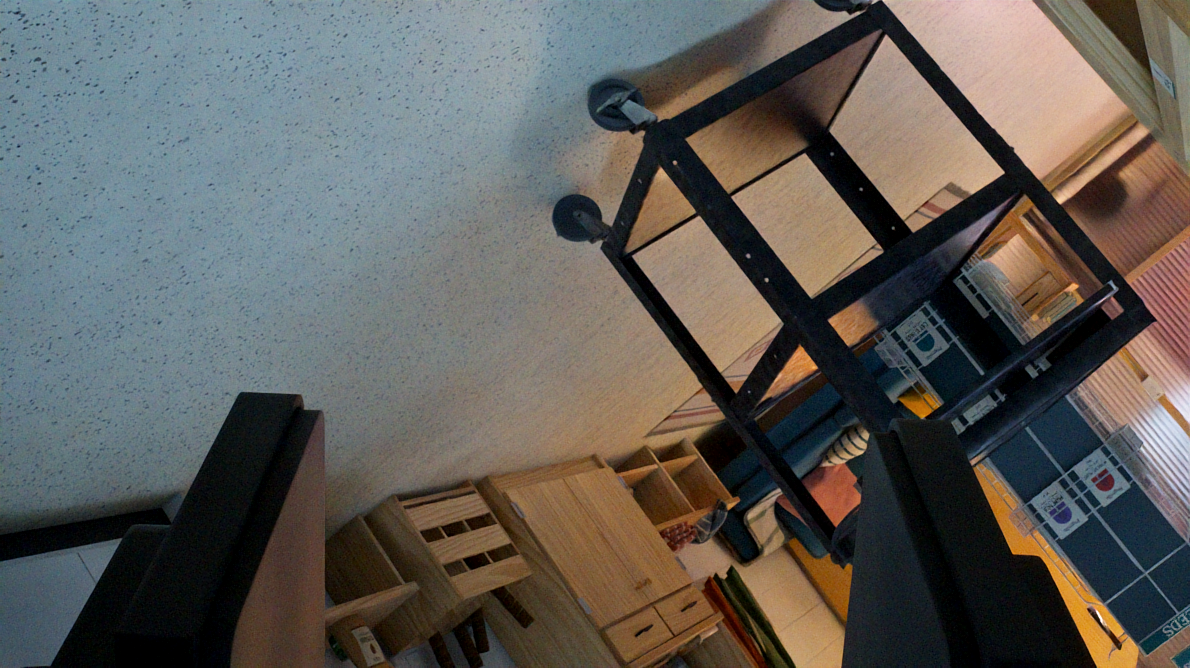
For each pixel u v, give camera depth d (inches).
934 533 4.93
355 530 193.52
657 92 139.06
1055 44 229.50
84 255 97.49
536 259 156.08
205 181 99.63
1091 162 359.73
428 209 127.28
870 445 5.63
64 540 131.40
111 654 4.48
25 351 102.91
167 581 4.29
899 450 5.46
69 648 4.49
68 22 77.47
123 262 101.49
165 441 132.16
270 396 5.41
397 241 128.66
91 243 96.82
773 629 301.12
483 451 209.20
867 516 5.62
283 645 4.95
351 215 118.48
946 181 263.43
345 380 149.05
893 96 193.79
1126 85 39.15
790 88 135.61
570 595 217.18
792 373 135.71
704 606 251.11
